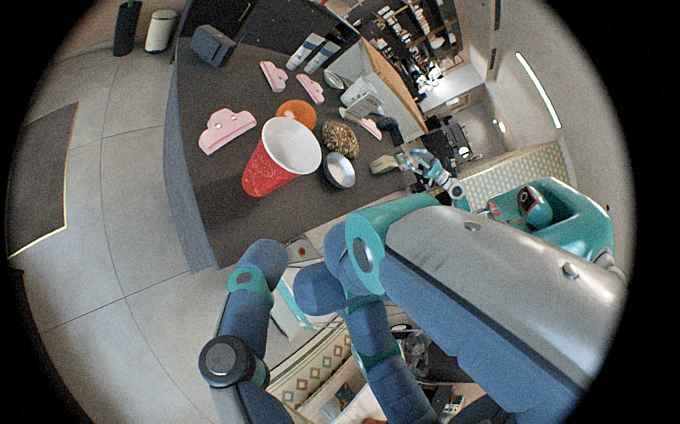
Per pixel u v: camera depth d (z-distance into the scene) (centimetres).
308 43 36.6
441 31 154.4
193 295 77.2
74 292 31.2
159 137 80.2
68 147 33.4
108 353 34.6
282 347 98.3
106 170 55.1
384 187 56.8
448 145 495.3
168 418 38.5
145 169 72.7
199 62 25.2
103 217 52.2
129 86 63.0
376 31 135.7
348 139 43.6
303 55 40.0
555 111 85.8
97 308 39.3
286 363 95.4
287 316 94.0
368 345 5.5
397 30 151.3
